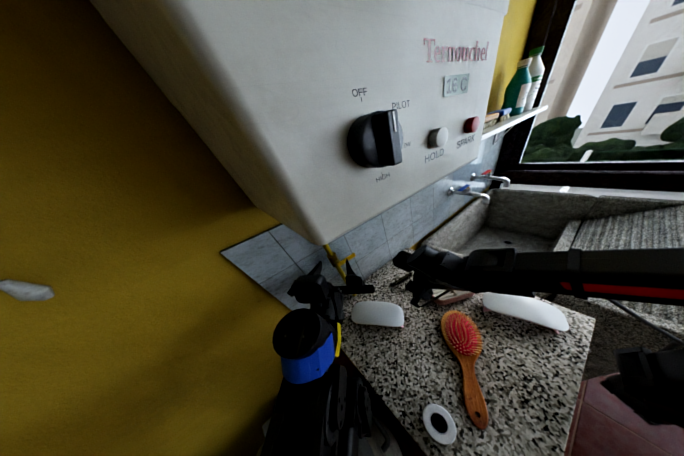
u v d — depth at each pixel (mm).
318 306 279
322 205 132
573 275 182
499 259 253
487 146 828
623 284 161
